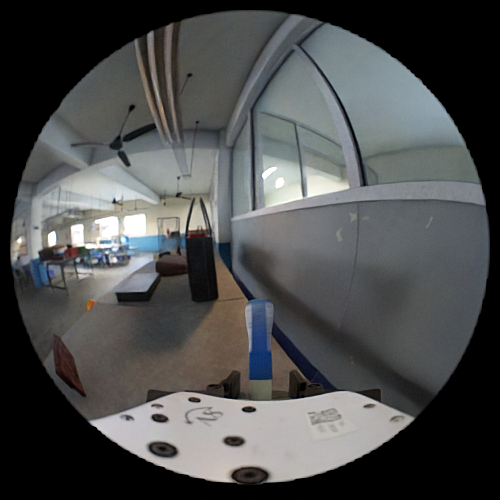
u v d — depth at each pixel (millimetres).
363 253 326
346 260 389
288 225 710
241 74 699
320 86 255
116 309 392
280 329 827
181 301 572
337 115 275
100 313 318
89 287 1607
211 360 274
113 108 499
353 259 362
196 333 377
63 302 705
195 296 561
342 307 394
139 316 400
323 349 448
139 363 196
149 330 340
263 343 100
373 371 194
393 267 228
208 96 1041
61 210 2123
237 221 1739
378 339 229
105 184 2726
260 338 105
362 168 293
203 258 564
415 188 138
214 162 3379
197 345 323
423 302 124
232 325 433
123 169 2390
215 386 63
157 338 315
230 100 1184
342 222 395
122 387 96
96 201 3511
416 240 162
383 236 258
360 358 266
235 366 260
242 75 717
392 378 113
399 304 195
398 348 151
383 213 250
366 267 315
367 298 302
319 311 505
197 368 240
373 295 283
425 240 136
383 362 177
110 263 3186
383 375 151
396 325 187
